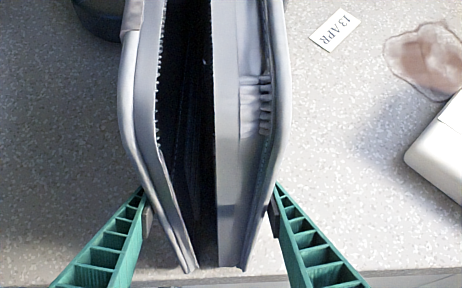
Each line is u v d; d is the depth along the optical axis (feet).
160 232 1.095
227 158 0.422
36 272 1.047
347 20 1.396
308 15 1.407
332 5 1.427
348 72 1.315
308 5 1.425
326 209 1.130
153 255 1.070
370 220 1.120
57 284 0.373
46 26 1.363
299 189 1.152
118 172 1.161
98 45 1.337
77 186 1.141
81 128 1.214
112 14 1.201
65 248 1.072
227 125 0.375
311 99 1.272
